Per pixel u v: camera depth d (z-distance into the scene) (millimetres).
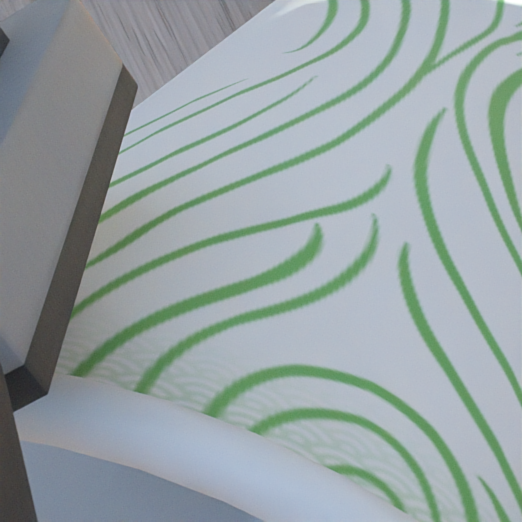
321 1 156
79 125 77
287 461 75
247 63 137
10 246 63
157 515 166
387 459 82
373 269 100
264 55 139
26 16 89
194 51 439
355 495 75
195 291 92
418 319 97
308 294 94
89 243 71
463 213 113
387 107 125
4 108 73
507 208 118
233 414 81
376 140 118
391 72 133
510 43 150
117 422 75
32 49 80
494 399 94
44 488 156
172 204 104
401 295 98
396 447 84
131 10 447
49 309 64
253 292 93
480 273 106
